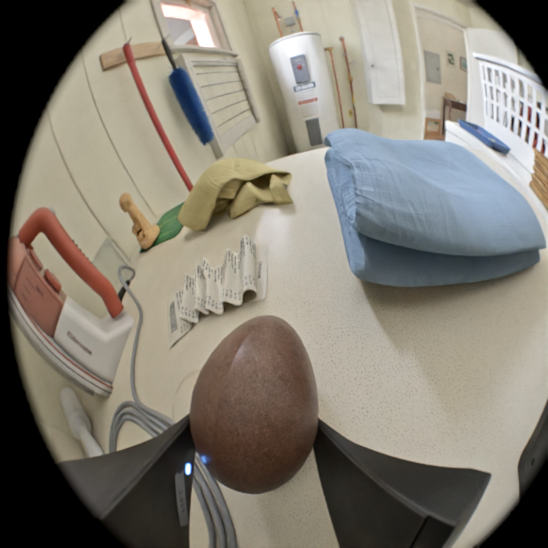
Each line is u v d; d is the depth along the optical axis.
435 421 0.062
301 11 0.776
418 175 0.082
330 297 0.125
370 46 0.923
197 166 0.582
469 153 0.129
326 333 0.112
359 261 0.100
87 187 0.172
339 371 0.096
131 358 0.135
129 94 0.205
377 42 0.869
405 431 0.066
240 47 0.780
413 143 0.146
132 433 0.088
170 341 0.139
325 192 0.202
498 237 0.064
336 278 0.133
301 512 0.053
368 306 0.114
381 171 0.081
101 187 0.215
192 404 0.050
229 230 0.213
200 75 0.489
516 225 0.060
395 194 0.074
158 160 0.393
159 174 0.406
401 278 0.092
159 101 0.331
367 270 0.097
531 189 0.107
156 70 0.260
